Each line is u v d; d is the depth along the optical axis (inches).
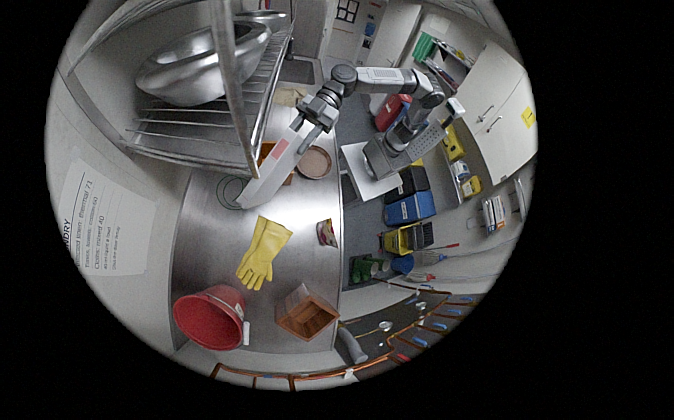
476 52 14.34
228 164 6.15
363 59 132.33
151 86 4.53
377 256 42.97
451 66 28.20
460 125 28.03
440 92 10.48
